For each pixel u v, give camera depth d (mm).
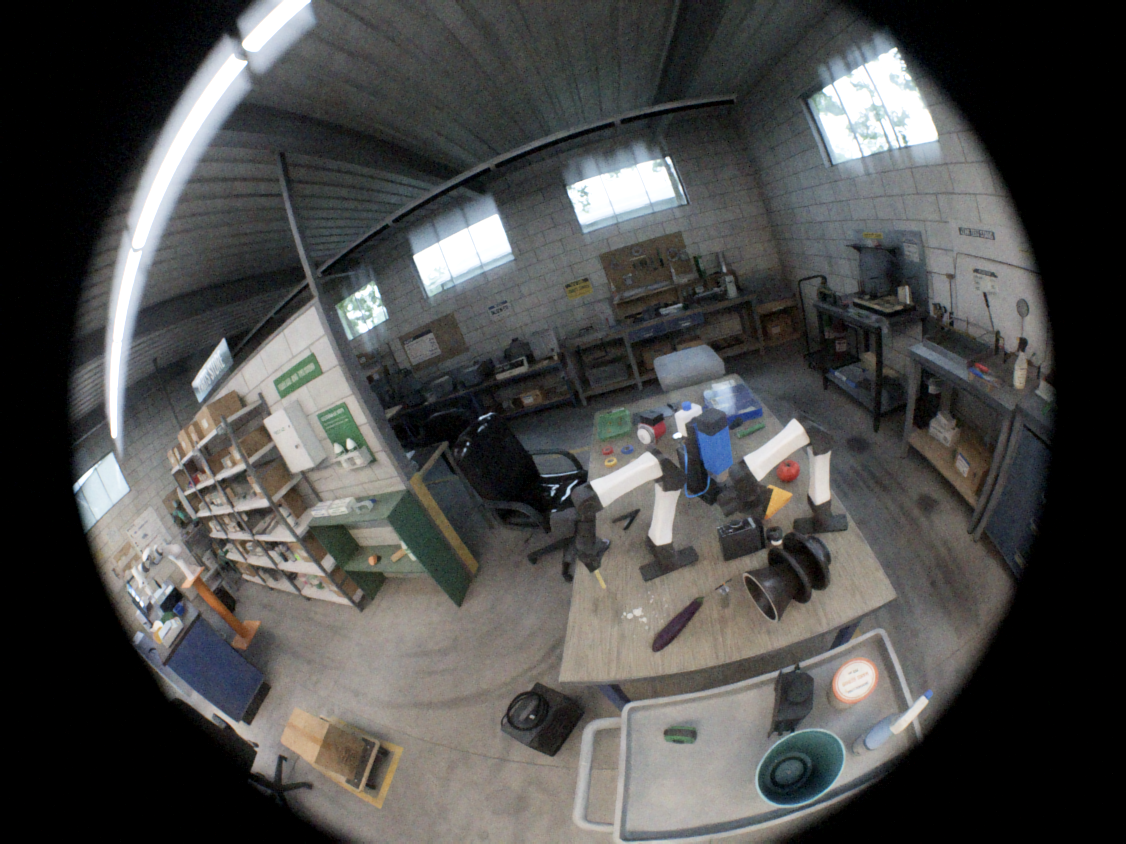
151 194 453
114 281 754
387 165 2053
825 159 2089
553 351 4546
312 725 873
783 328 4177
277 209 1979
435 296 5050
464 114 2114
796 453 1256
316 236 3087
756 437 1476
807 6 704
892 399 1913
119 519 1769
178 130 346
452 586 2138
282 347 1794
